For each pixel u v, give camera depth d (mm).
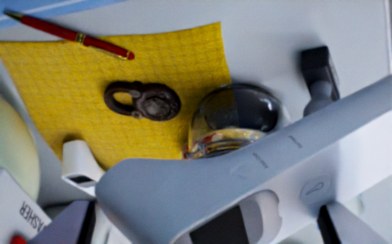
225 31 522
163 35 535
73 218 188
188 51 546
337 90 522
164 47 547
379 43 506
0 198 330
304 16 496
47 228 182
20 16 537
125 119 640
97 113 639
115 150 688
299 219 196
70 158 658
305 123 187
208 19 515
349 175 194
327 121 185
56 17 540
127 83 586
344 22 494
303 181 182
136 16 525
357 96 192
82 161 655
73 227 183
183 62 559
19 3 532
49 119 660
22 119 607
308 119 190
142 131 652
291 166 175
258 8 497
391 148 197
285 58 536
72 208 194
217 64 553
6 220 333
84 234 183
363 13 484
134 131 654
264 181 173
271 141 185
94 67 583
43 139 692
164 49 549
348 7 482
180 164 187
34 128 680
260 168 176
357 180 199
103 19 533
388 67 527
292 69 545
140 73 580
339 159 185
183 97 597
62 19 541
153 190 180
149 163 192
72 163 655
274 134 190
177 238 168
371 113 183
